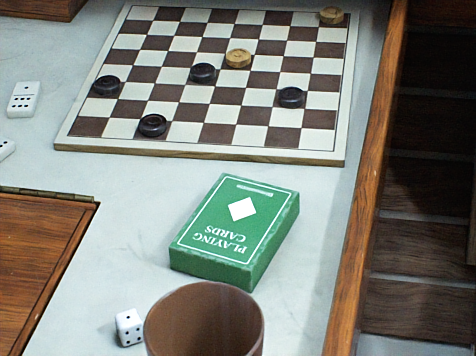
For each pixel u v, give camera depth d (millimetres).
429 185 1218
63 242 730
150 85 887
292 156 792
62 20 1006
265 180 781
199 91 875
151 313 540
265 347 638
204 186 778
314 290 679
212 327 571
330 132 816
